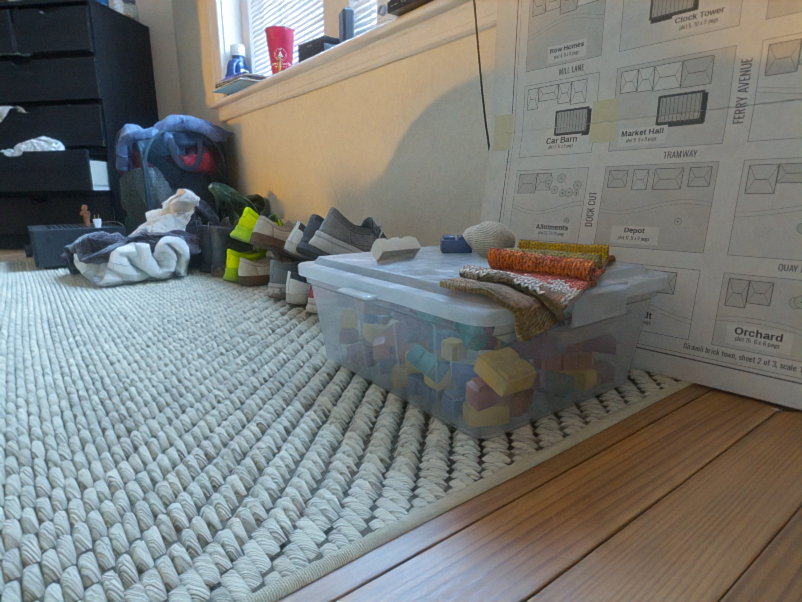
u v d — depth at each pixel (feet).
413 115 4.300
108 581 1.225
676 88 2.464
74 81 8.122
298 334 3.377
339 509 1.531
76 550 1.365
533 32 3.018
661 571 1.244
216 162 7.394
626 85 2.643
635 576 1.229
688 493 1.560
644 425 2.011
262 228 4.789
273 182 6.779
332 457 1.824
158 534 1.389
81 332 3.459
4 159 8.076
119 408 2.194
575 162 2.877
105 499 1.596
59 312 4.088
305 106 5.790
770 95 2.188
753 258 2.226
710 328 2.346
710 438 1.899
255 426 2.028
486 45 3.569
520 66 3.112
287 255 5.181
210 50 8.020
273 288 4.381
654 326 2.534
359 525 1.414
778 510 1.472
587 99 2.811
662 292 2.509
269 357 2.927
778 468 1.692
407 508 1.495
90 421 2.112
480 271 1.841
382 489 1.590
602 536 1.371
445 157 4.057
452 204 4.066
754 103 2.234
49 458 1.799
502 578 1.227
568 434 1.935
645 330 2.567
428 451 1.817
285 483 1.681
